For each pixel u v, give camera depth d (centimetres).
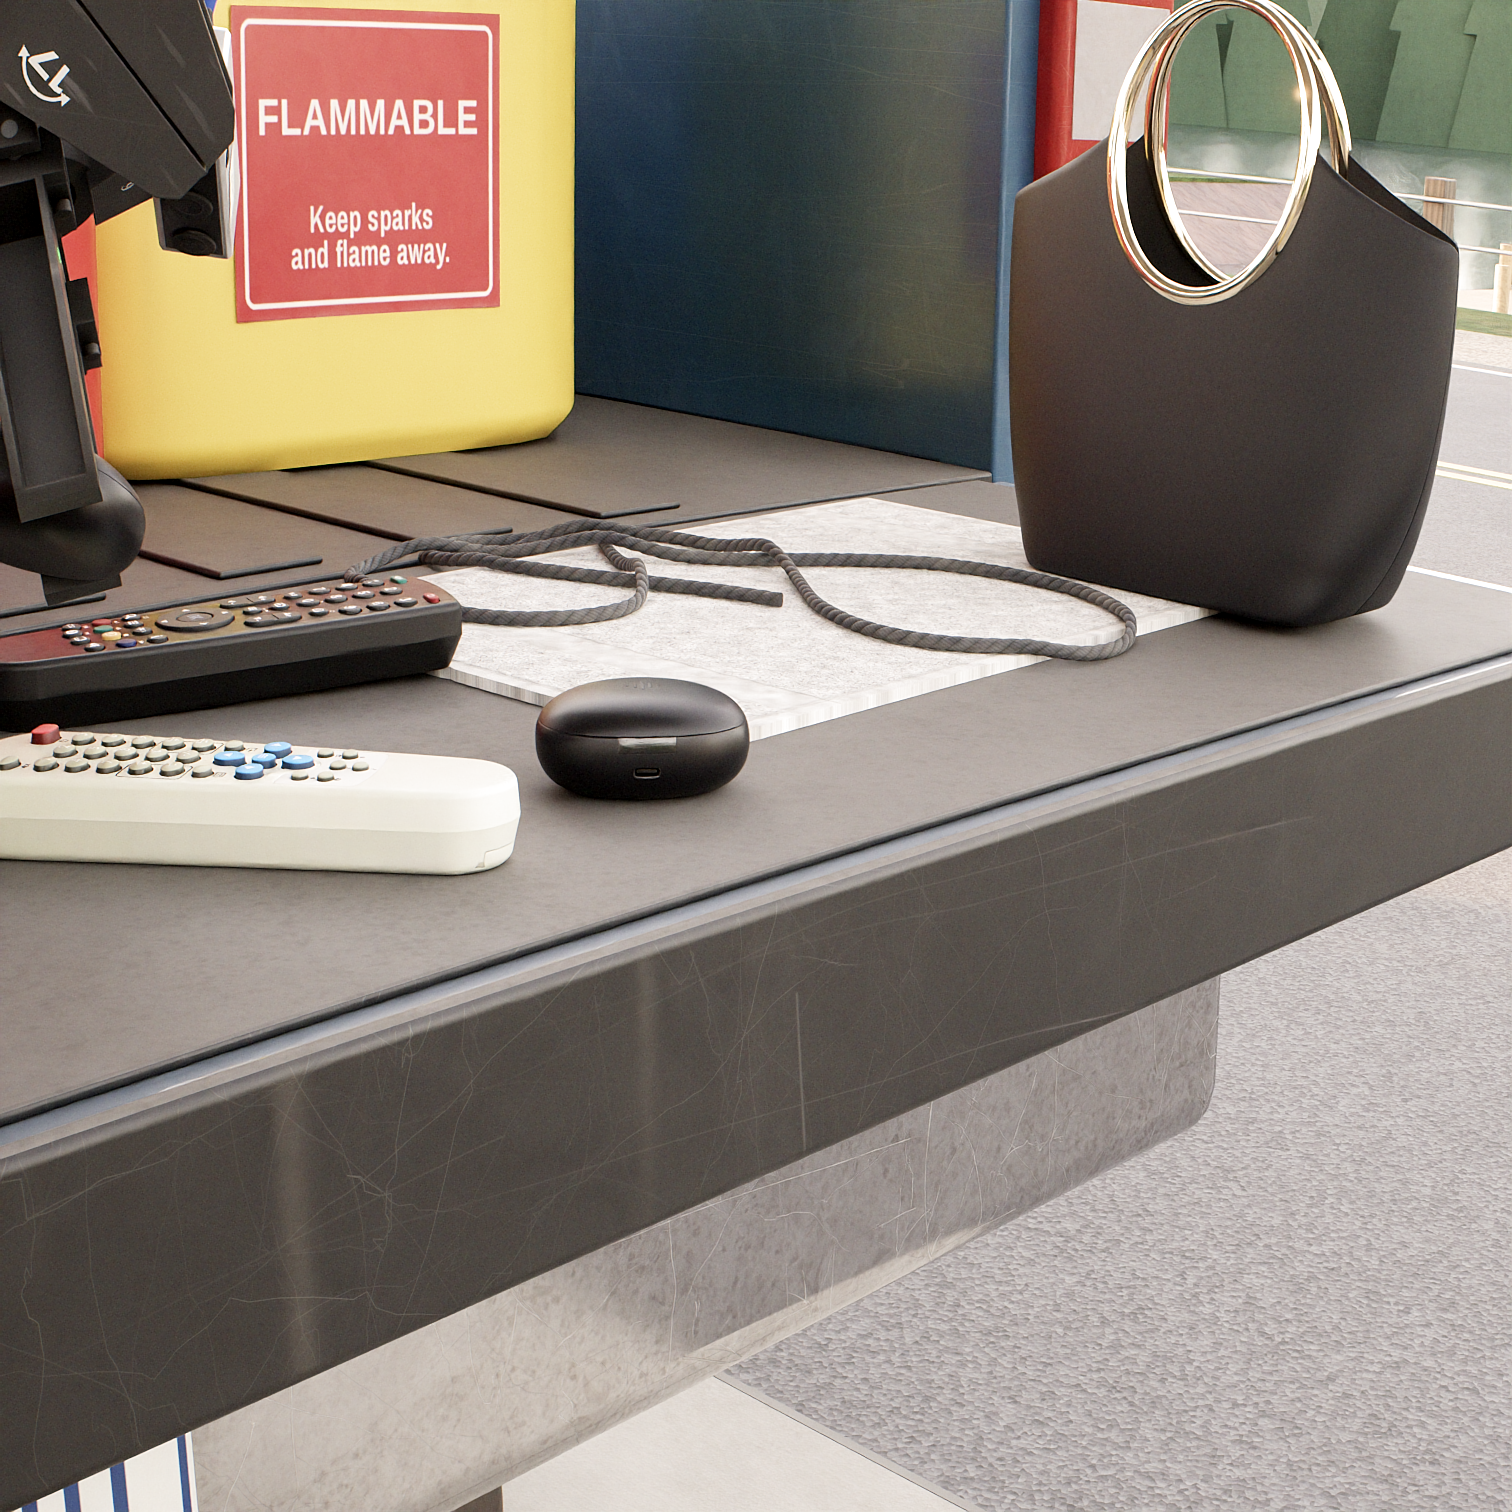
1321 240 107.1
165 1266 55.1
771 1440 232.8
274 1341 58.2
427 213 137.1
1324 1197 293.9
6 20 61.3
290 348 132.2
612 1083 66.4
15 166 64.9
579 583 108.0
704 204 161.1
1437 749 102.4
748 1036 70.6
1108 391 113.8
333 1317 59.6
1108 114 149.7
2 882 67.9
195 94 64.3
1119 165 112.8
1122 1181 293.5
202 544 113.9
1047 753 88.7
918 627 104.2
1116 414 113.6
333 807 69.8
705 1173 70.2
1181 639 108.1
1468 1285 275.3
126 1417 54.9
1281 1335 260.9
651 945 66.7
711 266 161.8
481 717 87.8
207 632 85.8
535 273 144.4
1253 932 93.0
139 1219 54.2
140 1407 55.2
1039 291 116.5
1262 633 110.6
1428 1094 326.3
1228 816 89.9
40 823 69.0
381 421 137.8
